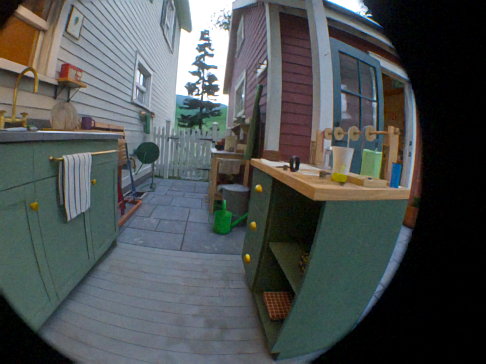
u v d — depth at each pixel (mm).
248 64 2890
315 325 520
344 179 533
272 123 1783
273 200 896
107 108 2205
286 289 931
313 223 881
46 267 658
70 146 863
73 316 723
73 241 901
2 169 468
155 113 4472
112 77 2212
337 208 469
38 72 1119
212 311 915
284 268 682
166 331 756
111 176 1370
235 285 1144
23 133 533
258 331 752
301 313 515
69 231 872
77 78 1374
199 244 1683
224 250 1596
